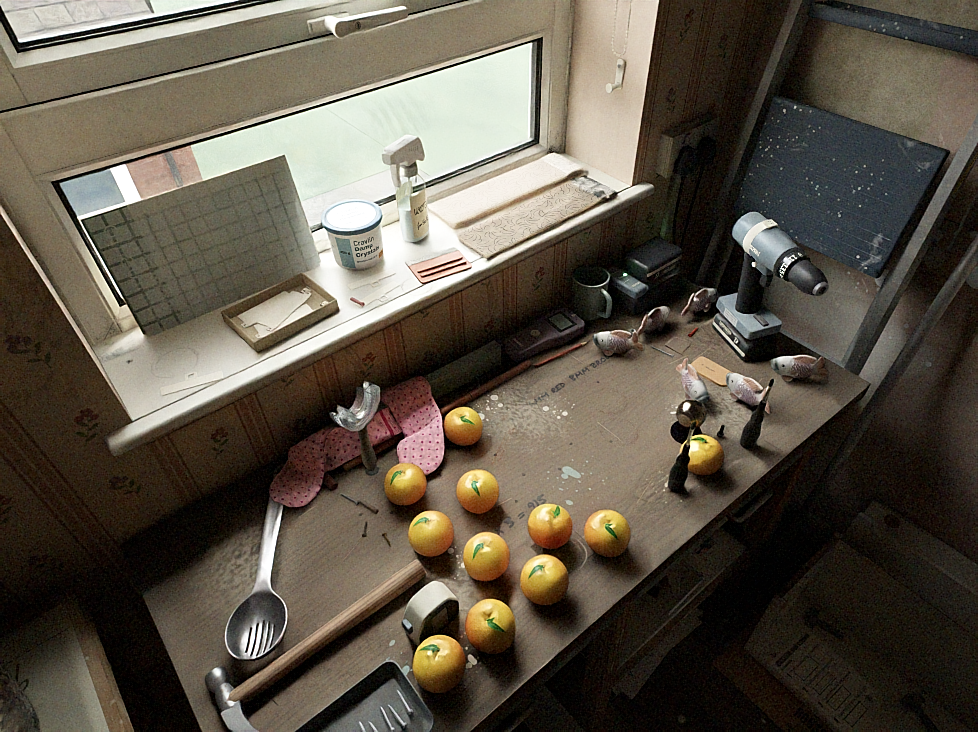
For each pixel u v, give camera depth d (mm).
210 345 1006
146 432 885
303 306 1060
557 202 1274
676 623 1459
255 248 1080
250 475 1077
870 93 1225
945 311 1298
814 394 1184
